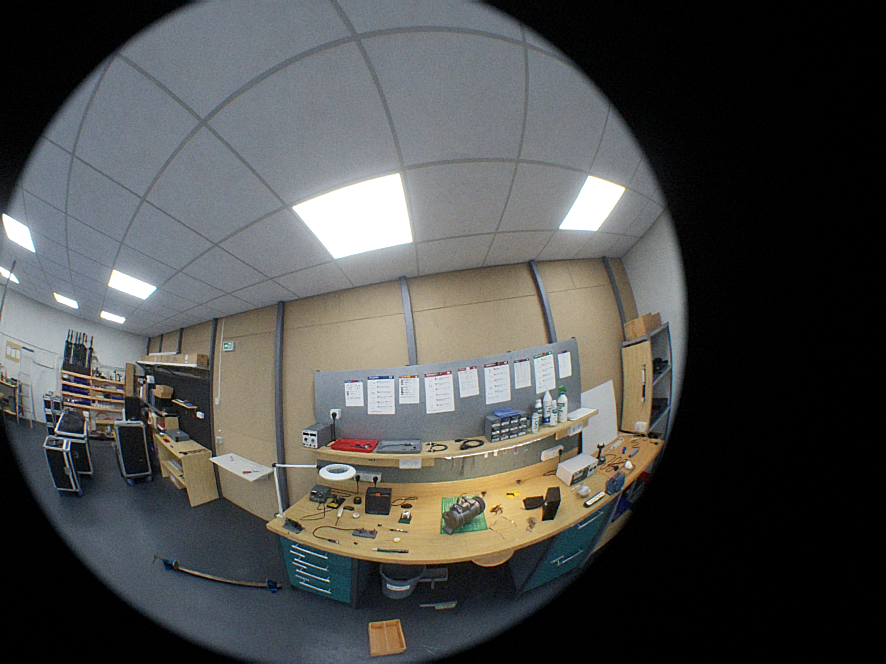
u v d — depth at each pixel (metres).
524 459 0.847
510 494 0.694
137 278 1.315
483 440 0.994
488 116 0.333
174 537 0.748
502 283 1.339
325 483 1.415
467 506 0.646
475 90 0.250
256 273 1.557
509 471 0.873
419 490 1.120
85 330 2.206
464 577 0.443
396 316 1.669
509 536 0.350
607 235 0.490
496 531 0.442
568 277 1.016
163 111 0.248
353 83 0.334
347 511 1.022
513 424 0.928
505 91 0.190
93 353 2.379
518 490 0.695
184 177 0.594
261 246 1.223
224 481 1.975
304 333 1.991
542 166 0.419
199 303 2.083
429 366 1.382
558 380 0.882
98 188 0.358
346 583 0.516
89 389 2.065
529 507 0.465
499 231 0.979
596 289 0.811
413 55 0.194
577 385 0.766
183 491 1.685
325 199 0.885
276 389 1.897
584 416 0.543
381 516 0.925
